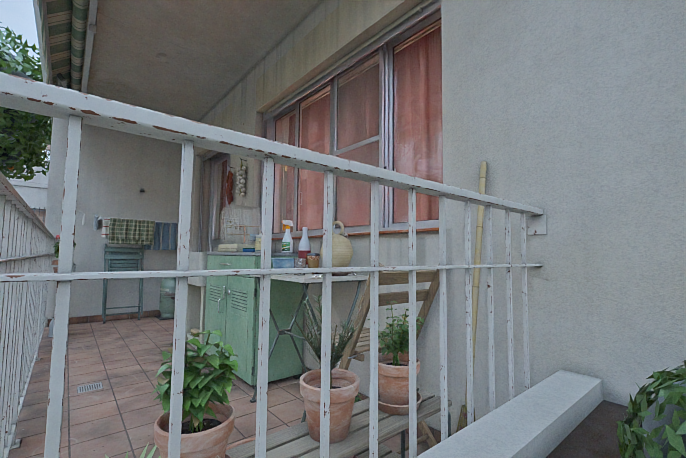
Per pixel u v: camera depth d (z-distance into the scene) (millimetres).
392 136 1971
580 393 907
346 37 2082
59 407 341
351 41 2054
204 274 430
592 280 1046
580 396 887
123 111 375
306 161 534
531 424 736
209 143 448
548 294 1139
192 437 495
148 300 4306
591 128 1070
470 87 1408
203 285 2750
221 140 446
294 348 2206
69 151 356
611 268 1012
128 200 4217
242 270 464
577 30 1115
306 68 2428
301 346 2241
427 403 875
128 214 4210
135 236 3954
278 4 2359
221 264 2395
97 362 2500
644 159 967
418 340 1542
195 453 502
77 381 2128
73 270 3621
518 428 718
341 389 673
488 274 942
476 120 1378
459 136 1435
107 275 365
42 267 2578
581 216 1078
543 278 1154
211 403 607
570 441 778
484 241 1324
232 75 3306
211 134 437
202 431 504
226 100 3692
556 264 1126
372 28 1934
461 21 1458
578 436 800
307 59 2424
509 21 1295
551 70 1170
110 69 3224
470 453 625
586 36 1095
